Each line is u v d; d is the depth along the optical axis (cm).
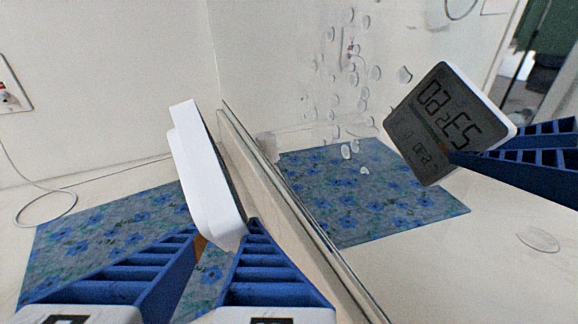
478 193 11.9
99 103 58.9
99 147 63.5
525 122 9.7
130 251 43.6
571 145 8.7
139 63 58.4
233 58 45.8
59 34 50.5
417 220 15.8
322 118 23.0
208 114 70.9
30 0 46.7
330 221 26.6
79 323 8.1
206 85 66.9
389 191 17.4
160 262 11.8
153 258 11.7
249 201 54.3
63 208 53.2
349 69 17.9
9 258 43.2
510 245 11.2
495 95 10.4
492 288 12.5
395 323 20.5
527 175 10.0
